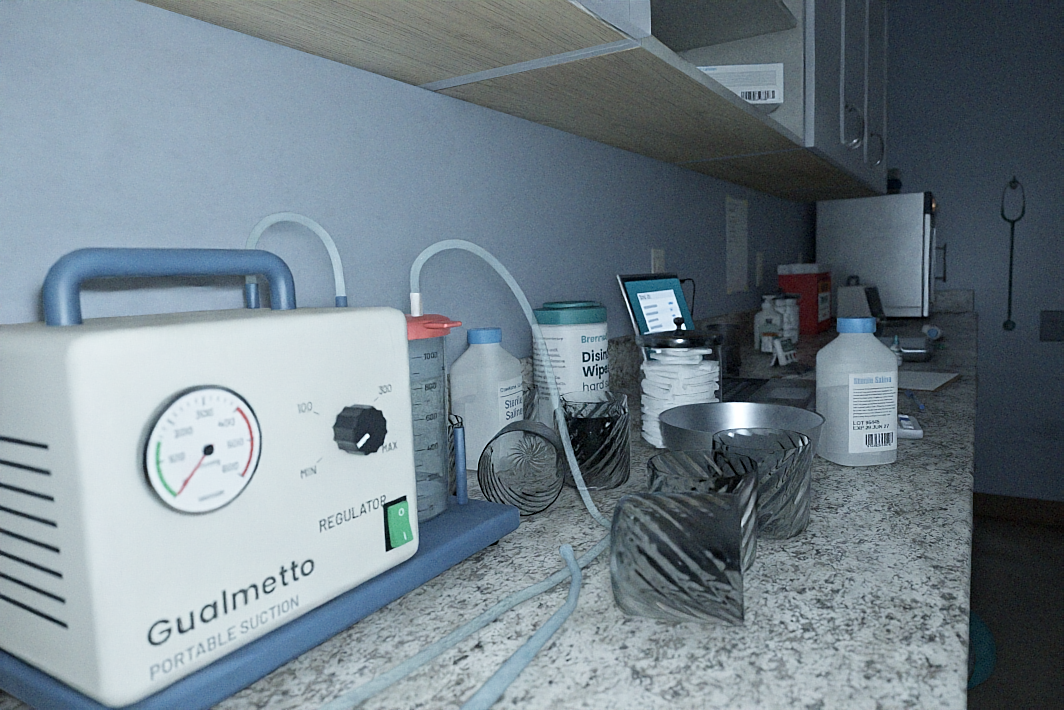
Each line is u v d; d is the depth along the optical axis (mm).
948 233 3168
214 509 372
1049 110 2935
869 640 444
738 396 1209
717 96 1052
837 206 2944
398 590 502
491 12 685
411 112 934
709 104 1102
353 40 750
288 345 417
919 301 2824
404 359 502
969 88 3071
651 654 437
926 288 2806
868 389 811
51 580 356
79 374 325
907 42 3173
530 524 672
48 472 344
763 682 403
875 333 2208
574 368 973
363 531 472
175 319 425
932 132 3160
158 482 346
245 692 412
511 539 636
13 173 552
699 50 1628
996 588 2493
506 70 882
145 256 432
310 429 432
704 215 1932
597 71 899
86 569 336
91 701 357
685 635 458
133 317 478
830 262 2981
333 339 446
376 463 481
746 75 1187
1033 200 2995
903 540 601
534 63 857
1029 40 2945
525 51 808
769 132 1350
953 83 3099
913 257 2819
